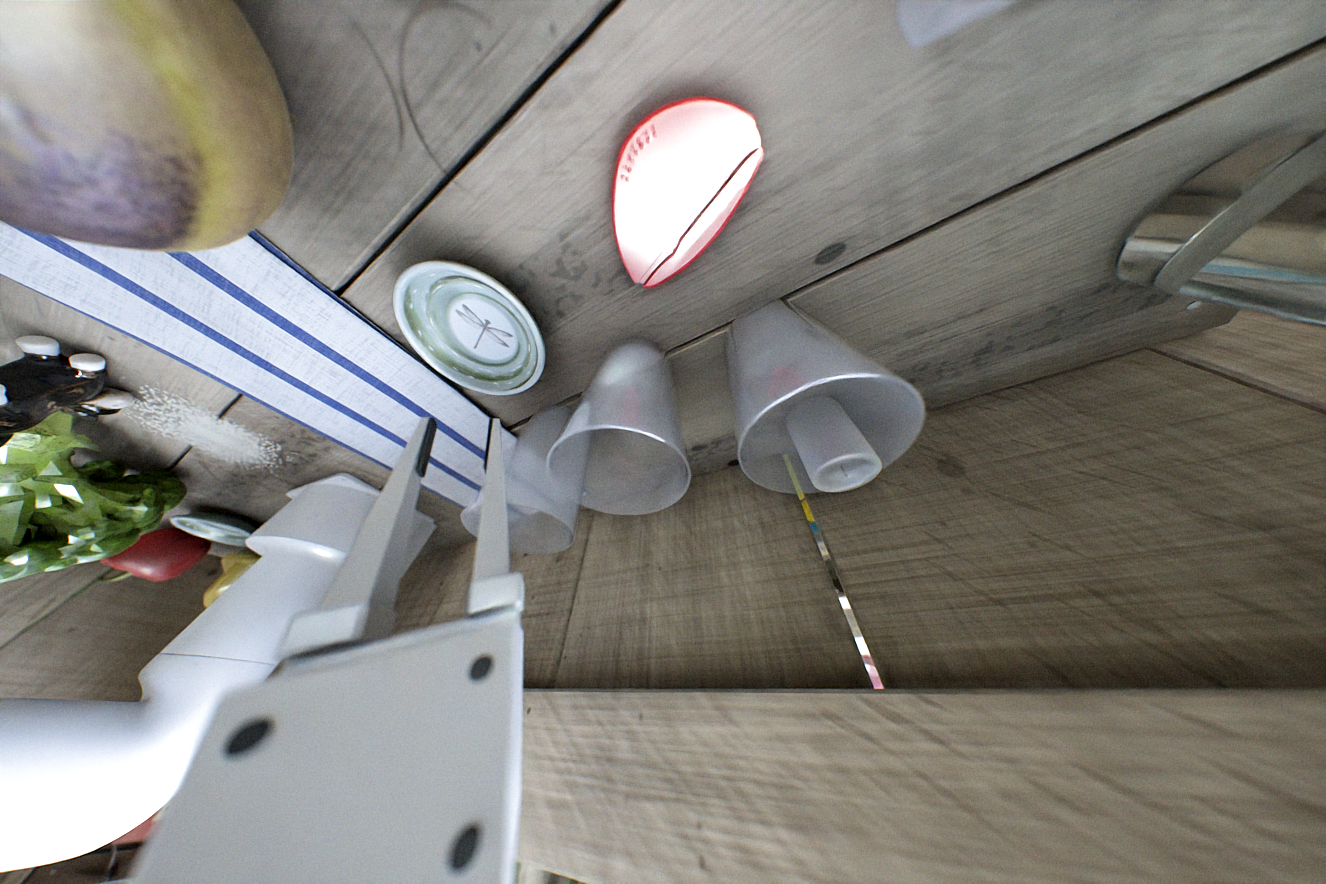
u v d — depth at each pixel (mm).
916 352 211
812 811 128
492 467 137
